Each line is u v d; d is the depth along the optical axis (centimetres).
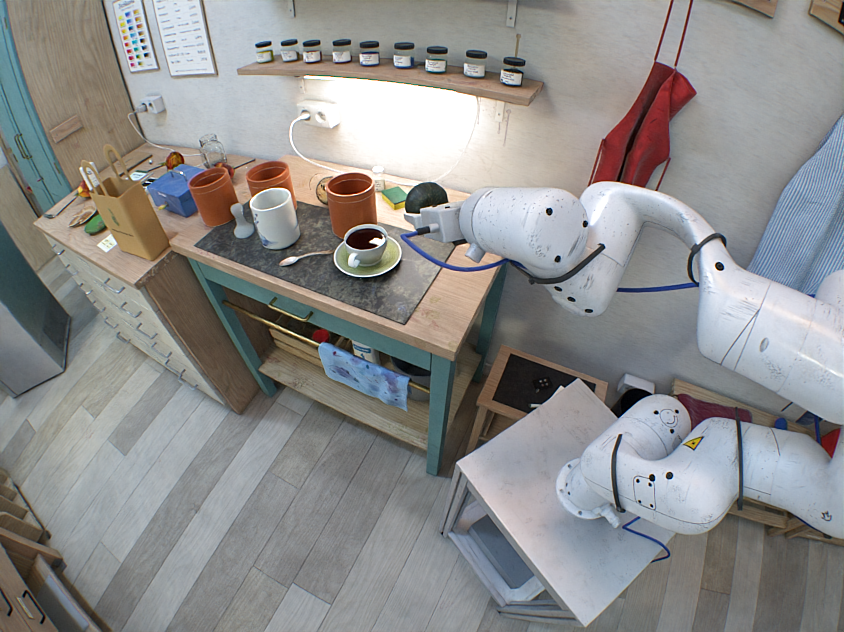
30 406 150.2
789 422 113.2
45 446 137.6
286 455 149.6
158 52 115.4
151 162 139.8
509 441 75.5
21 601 56.2
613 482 40.5
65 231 110.4
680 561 120.9
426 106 99.0
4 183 178.3
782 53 50.3
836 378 18.7
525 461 72.7
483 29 77.7
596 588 56.5
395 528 133.1
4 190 179.9
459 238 44.5
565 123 87.0
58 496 123.5
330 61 90.6
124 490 131.6
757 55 54.0
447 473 147.8
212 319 127.7
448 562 125.4
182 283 109.7
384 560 125.2
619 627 107.2
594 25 67.1
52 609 80.3
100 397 159.3
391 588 118.8
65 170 124.2
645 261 104.2
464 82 76.7
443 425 109.7
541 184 102.4
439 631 109.4
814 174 55.4
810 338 20.3
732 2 49.0
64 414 150.5
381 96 101.7
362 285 86.2
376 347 92.6
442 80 77.2
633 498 38.8
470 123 97.8
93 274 115.5
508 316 146.2
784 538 119.7
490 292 131.2
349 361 106.5
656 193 31.1
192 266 106.9
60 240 106.9
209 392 148.1
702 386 126.5
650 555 59.6
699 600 109.6
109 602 100.1
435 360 85.6
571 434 76.4
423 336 77.9
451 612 113.8
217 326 131.3
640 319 119.5
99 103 126.2
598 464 43.4
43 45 85.9
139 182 84.8
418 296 84.4
